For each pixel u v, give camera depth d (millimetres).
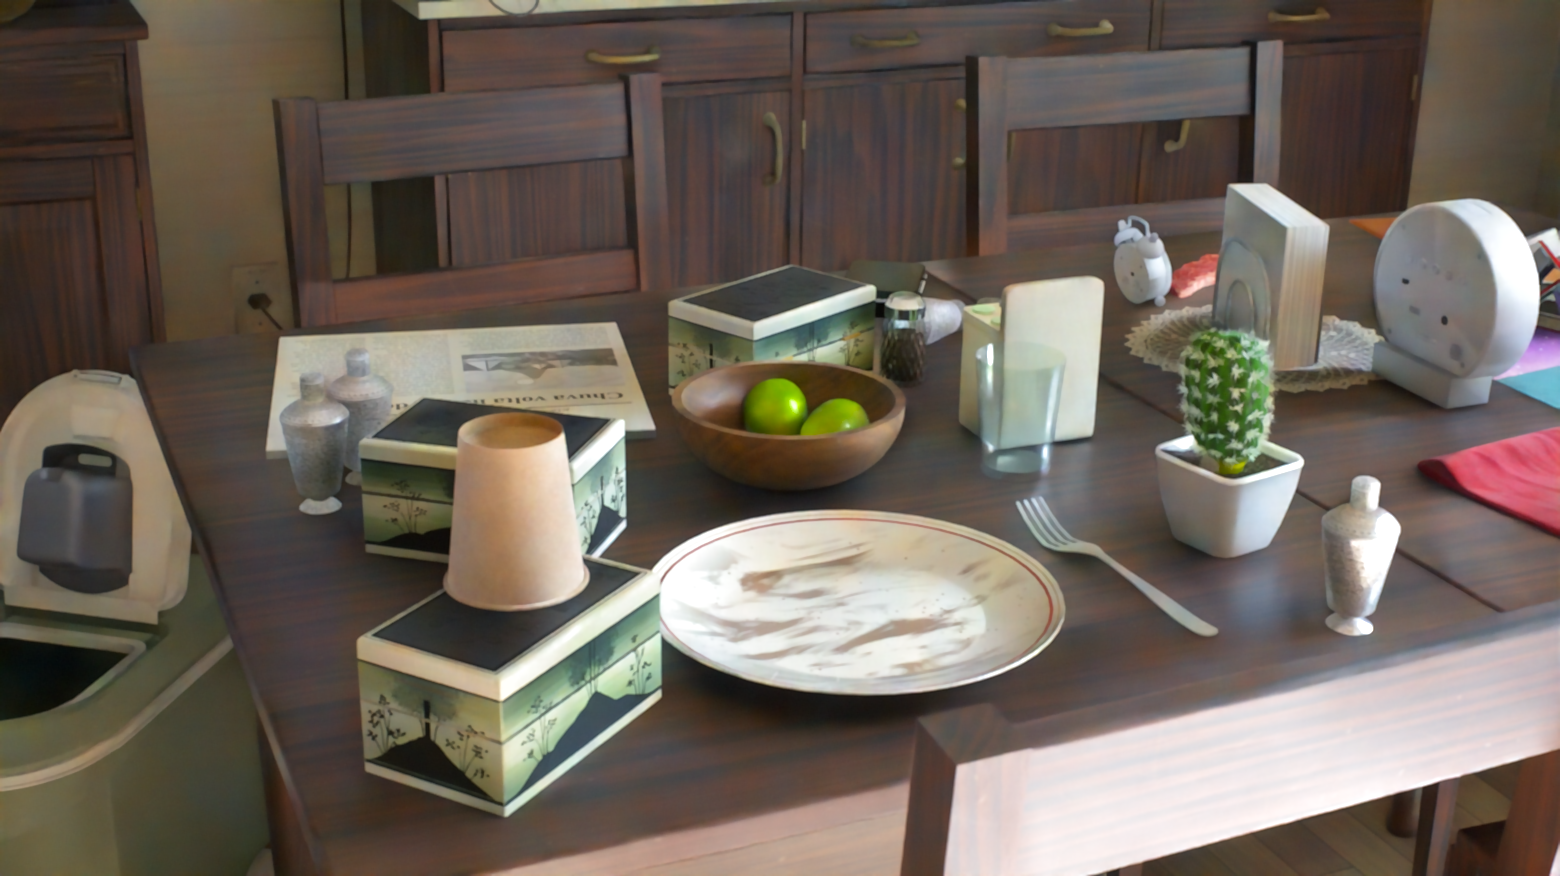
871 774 1091
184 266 3282
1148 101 2299
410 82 2974
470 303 2053
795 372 1546
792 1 3044
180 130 3209
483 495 1076
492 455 1069
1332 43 3469
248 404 1609
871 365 1692
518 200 2974
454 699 1035
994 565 1311
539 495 1080
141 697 1888
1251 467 1370
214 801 2076
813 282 1673
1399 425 1613
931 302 1764
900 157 3206
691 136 3051
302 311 1970
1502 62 4244
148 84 3166
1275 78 2345
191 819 2033
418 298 2028
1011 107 2237
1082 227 2304
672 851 1041
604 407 1595
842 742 1123
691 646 1189
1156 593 1298
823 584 1301
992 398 1541
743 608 1265
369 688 1063
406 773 1069
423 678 1041
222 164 3253
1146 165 3398
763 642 1222
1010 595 1275
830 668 1192
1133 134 3368
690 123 3043
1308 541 1394
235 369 1687
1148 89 2296
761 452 1399
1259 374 1318
